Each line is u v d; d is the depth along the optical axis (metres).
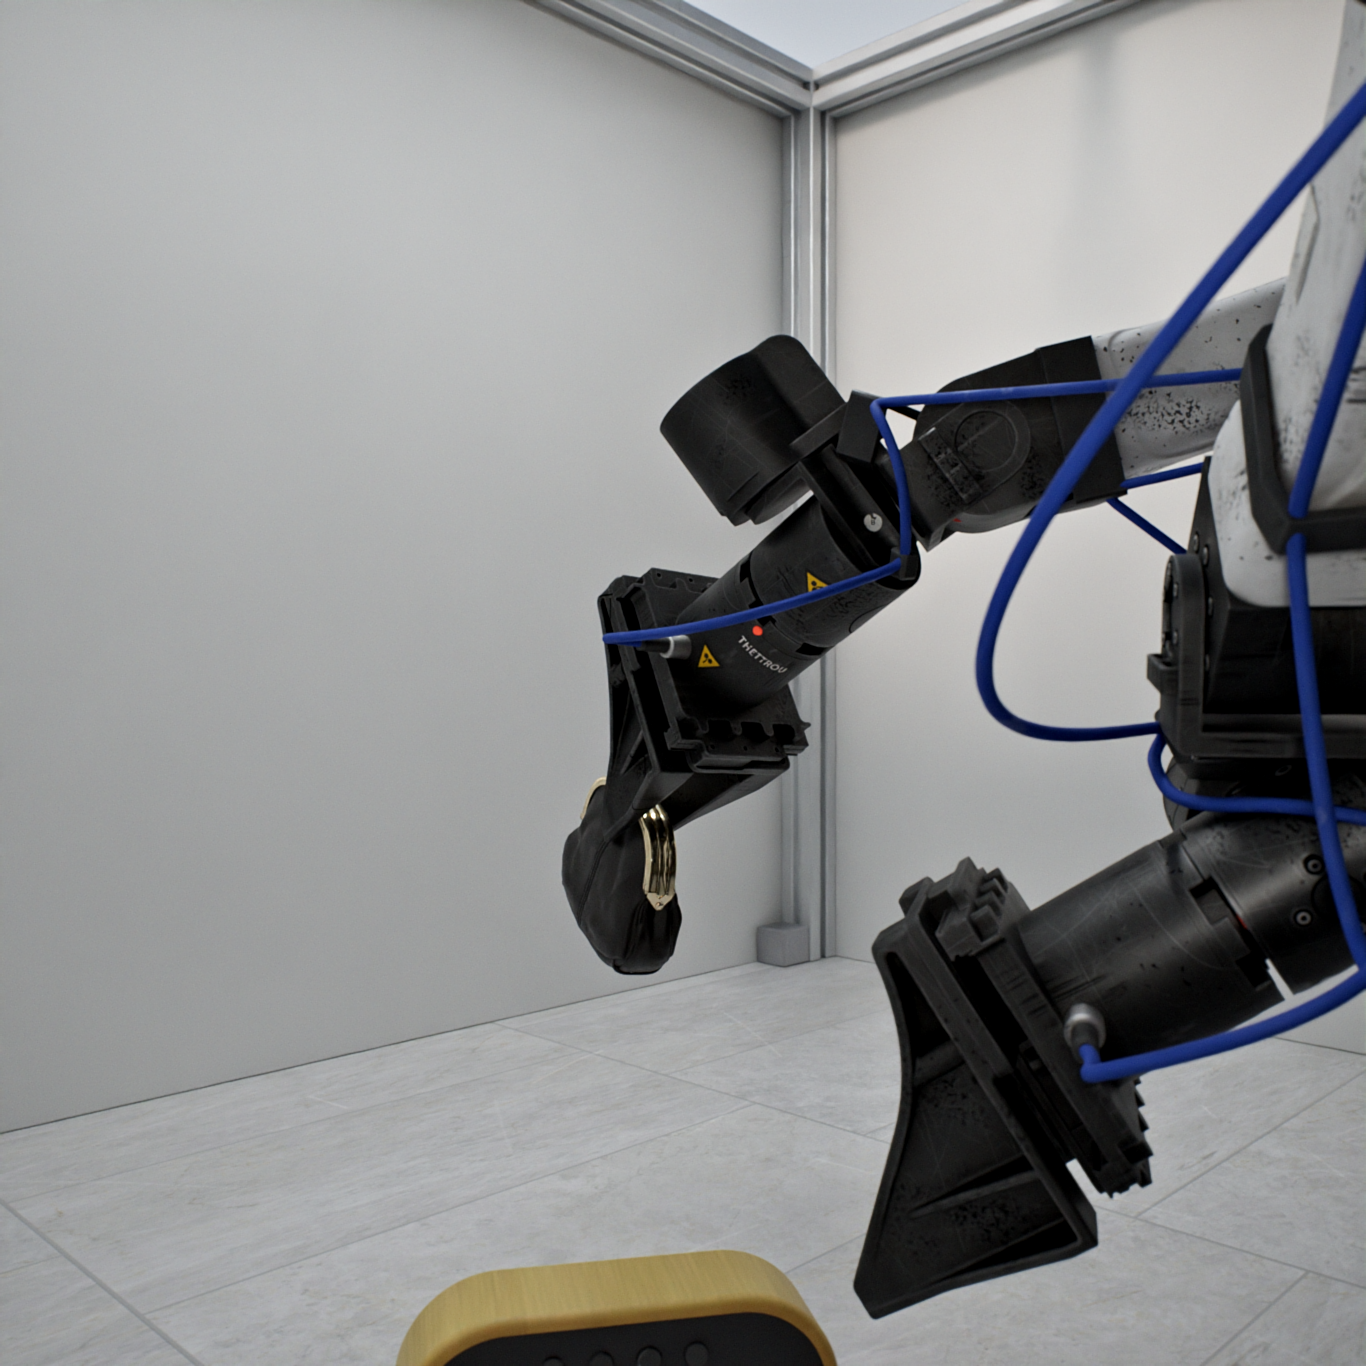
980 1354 0.540
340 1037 0.969
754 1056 0.970
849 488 0.541
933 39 1.210
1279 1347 0.546
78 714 0.836
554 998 1.115
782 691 0.626
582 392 1.139
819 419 0.545
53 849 0.825
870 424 0.524
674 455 1.219
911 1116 0.381
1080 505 0.513
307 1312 0.575
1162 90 1.087
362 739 0.983
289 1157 0.763
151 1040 0.869
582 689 1.138
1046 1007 0.365
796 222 1.322
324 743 0.960
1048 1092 0.388
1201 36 1.064
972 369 1.216
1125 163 1.110
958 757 1.226
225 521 0.906
